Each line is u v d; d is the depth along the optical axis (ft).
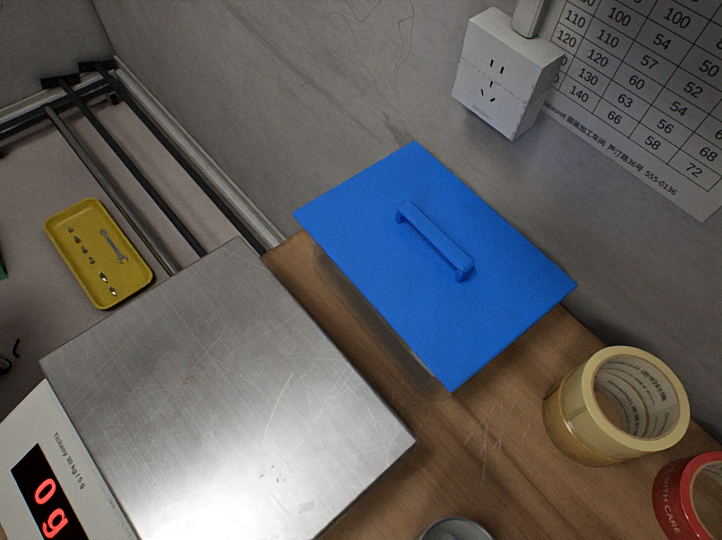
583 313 2.002
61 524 1.359
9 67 5.339
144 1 4.051
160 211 5.340
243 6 2.773
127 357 1.472
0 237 5.107
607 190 1.575
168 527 1.254
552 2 1.360
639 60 1.267
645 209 1.506
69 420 1.440
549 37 1.426
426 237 1.611
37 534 1.376
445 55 1.789
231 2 2.859
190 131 5.300
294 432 1.381
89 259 4.976
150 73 5.225
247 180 4.671
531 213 1.907
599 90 1.399
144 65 5.230
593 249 1.764
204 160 5.378
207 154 5.267
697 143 1.272
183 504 1.281
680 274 1.541
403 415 1.740
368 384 1.459
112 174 5.571
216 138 4.681
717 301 1.493
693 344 1.656
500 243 1.702
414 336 1.519
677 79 1.223
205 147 5.190
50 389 1.482
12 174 5.522
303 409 1.414
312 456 1.351
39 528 1.375
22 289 4.821
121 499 1.282
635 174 1.460
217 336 1.515
